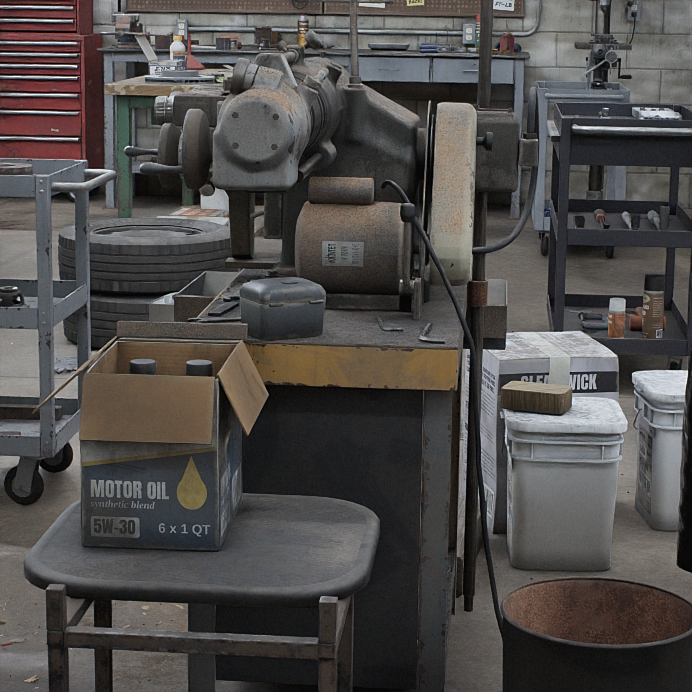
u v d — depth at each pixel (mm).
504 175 3197
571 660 2386
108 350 2567
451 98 10260
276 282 2718
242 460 2792
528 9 10118
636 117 5823
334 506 2652
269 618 2841
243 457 2791
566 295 6151
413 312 2962
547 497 3715
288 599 2272
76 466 4519
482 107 3293
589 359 3958
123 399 2380
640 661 2380
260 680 2863
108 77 9707
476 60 9501
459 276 2944
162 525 2424
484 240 3347
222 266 6025
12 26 10003
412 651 2830
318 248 2924
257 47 10155
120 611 3467
